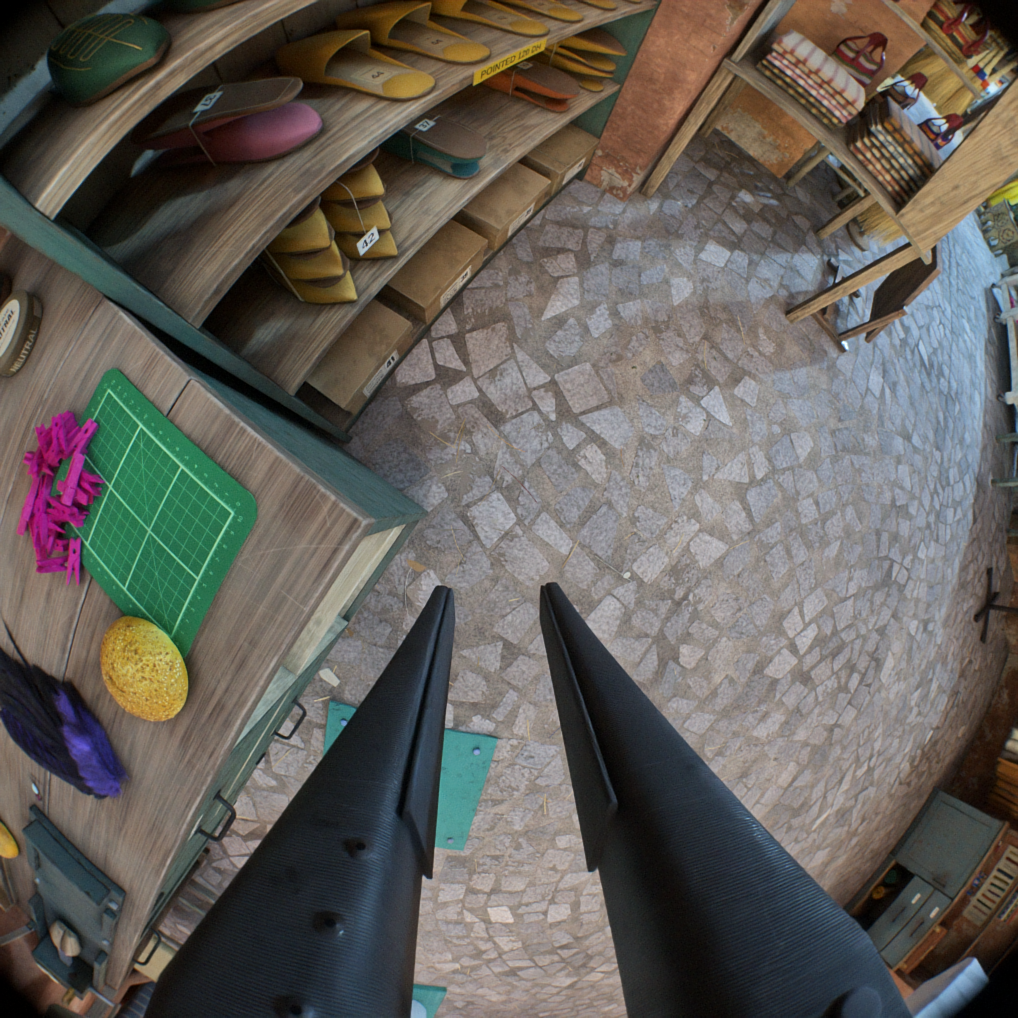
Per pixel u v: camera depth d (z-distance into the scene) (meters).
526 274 1.054
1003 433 1.436
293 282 0.542
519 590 1.036
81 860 0.161
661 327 1.091
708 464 1.097
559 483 1.048
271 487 0.213
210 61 0.118
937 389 1.286
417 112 0.337
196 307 0.300
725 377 1.112
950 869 0.729
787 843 1.143
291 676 0.546
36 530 0.160
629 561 1.066
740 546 1.106
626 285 1.083
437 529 1.015
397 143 0.566
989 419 1.394
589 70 0.586
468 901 0.994
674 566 1.080
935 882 0.760
